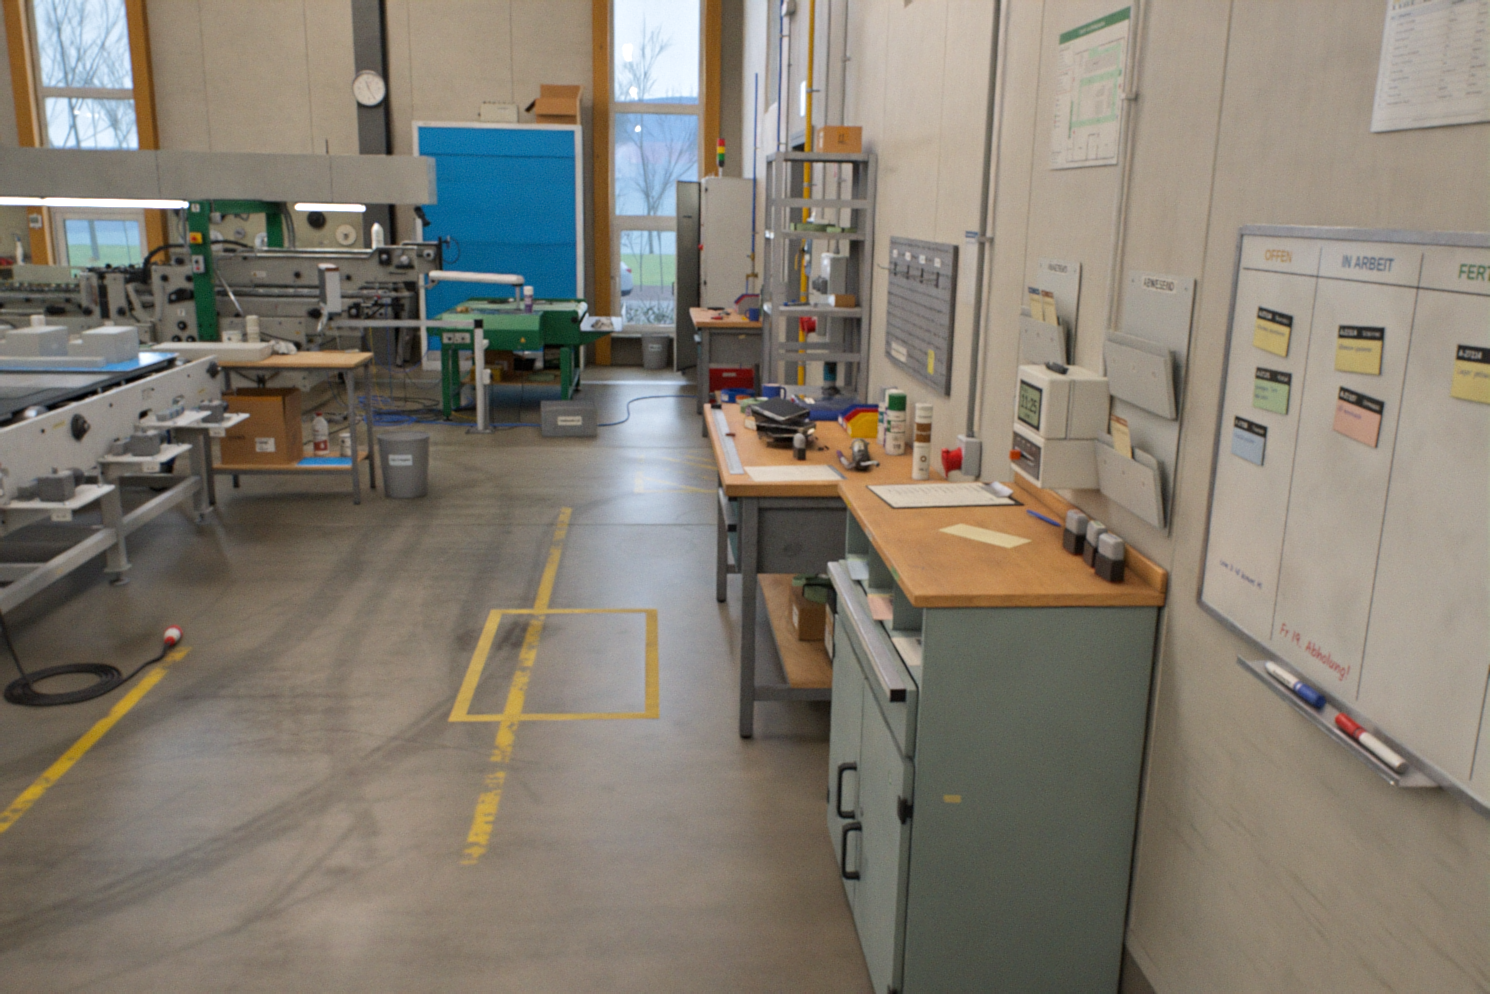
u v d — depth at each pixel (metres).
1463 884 1.401
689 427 9.396
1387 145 1.547
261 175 10.346
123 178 10.263
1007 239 3.187
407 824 3.362
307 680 4.344
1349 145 1.631
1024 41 3.043
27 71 11.724
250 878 3.080
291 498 6.942
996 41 3.203
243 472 6.742
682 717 4.098
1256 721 1.879
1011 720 2.243
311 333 9.707
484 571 5.658
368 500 6.933
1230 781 1.963
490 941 2.840
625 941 2.851
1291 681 1.686
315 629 4.856
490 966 2.747
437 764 3.721
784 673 4.134
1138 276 2.319
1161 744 2.227
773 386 5.043
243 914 2.926
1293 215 1.773
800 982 2.714
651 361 12.586
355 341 11.141
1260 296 1.834
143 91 11.843
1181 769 2.144
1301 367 1.719
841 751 2.987
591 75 12.272
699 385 9.908
